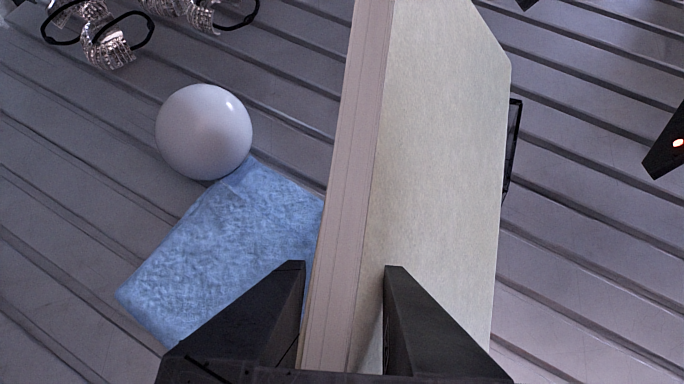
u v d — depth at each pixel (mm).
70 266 434
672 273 388
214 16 563
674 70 481
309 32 539
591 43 509
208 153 406
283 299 143
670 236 402
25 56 560
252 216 432
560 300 386
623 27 507
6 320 416
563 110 476
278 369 95
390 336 153
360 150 193
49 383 389
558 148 453
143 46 551
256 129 486
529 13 526
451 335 121
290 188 447
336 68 513
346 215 191
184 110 402
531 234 415
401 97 207
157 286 409
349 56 208
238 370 99
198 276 410
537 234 413
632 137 455
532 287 393
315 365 183
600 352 366
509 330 379
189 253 421
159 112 417
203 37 554
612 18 524
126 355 395
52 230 453
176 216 450
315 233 425
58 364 396
